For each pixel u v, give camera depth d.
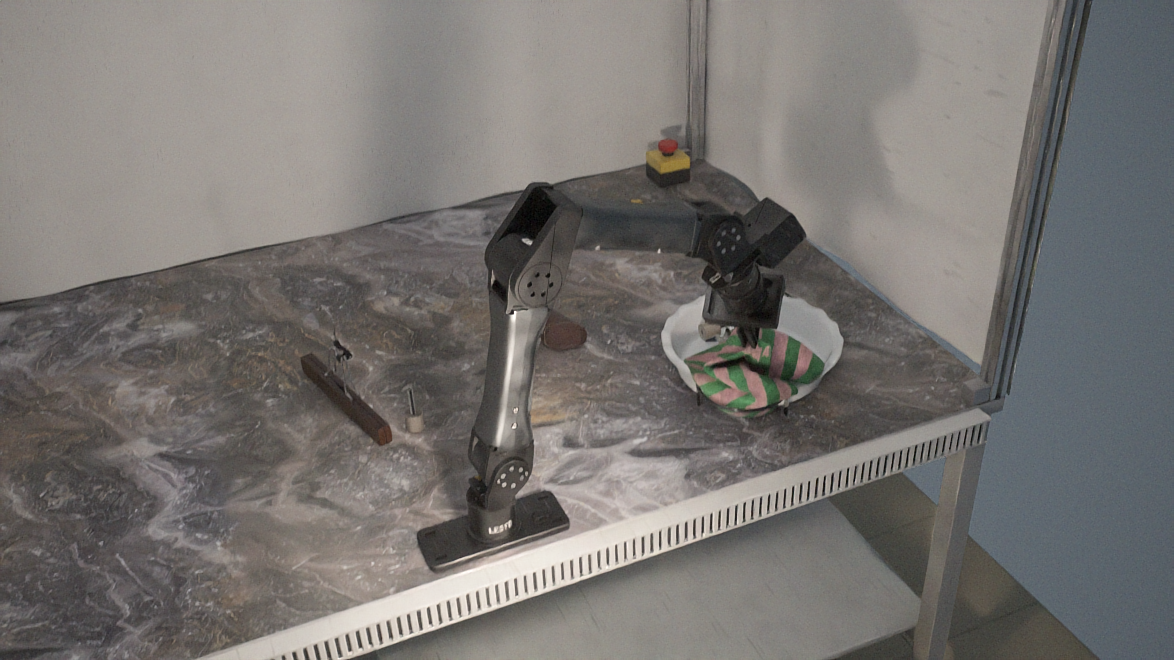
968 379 1.703
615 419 1.652
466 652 1.939
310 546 1.452
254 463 1.598
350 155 2.116
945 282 1.754
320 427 1.662
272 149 2.055
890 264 1.871
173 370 1.801
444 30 2.070
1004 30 1.502
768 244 1.406
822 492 1.562
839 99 1.892
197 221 2.070
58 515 1.520
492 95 2.181
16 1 1.777
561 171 2.323
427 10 2.038
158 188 2.010
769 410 1.622
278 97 2.012
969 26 1.556
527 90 2.198
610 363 1.773
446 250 2.102
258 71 1.977
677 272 2.002
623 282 1.980
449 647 1.950
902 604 1.994
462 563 1.412
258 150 2.047
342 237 2.160
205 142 2.006
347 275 2.037
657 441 1.606
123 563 1.439
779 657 1.905
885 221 1.855
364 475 1.567
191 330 1.900
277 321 1.914
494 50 2.136
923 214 1.752
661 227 1.316
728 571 2.076
